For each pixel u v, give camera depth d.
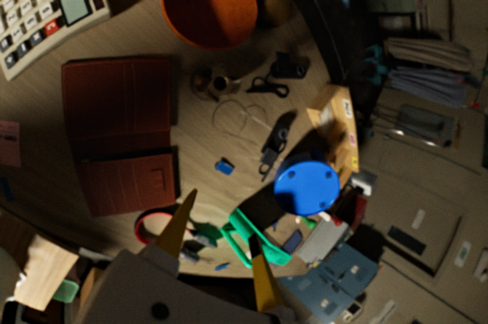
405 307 0.969
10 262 0.161
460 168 1.196
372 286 1.359
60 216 0.179
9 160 0.115
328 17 1.476
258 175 0.364
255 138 0.324
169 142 0.242
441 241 1.130
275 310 0.095
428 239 1.266
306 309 1.641
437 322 0.602
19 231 0.187
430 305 0.781
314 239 0.640
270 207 0.430
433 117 1.672
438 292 0.798
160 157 0.235
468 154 1.149
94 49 0.145
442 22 1.108
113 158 0.205
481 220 0.760
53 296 0.674
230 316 0.059
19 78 0.100
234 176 0.330
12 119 0.108
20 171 0.129
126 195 0.225
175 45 0.196
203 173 0.292
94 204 0.205
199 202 0.309
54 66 0.124
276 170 0.389
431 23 1.287
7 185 0.117
